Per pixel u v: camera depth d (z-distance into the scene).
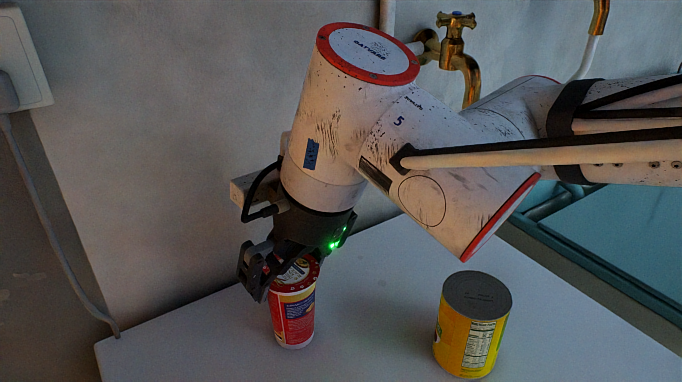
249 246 0.433
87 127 0.484
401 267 0.688
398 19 0.647
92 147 0.496
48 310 0.554
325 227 0.415
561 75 0.950
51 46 0.433
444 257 0.707
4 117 0.394
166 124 0.530
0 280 0.506
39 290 0.536
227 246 0.663
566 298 0.635
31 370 0.579
